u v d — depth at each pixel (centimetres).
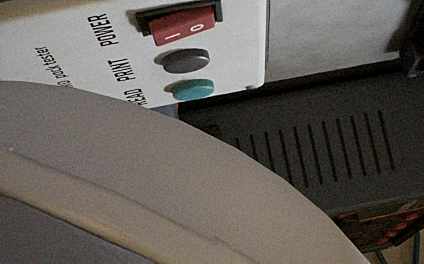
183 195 6.9
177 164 7.4
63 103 7.9
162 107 63.6
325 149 81.1
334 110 81.9
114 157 7.1
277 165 80.9
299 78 82.3
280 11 61.3
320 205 79.8
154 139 7.7
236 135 81.7
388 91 82.2
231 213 7.1
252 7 35.4
